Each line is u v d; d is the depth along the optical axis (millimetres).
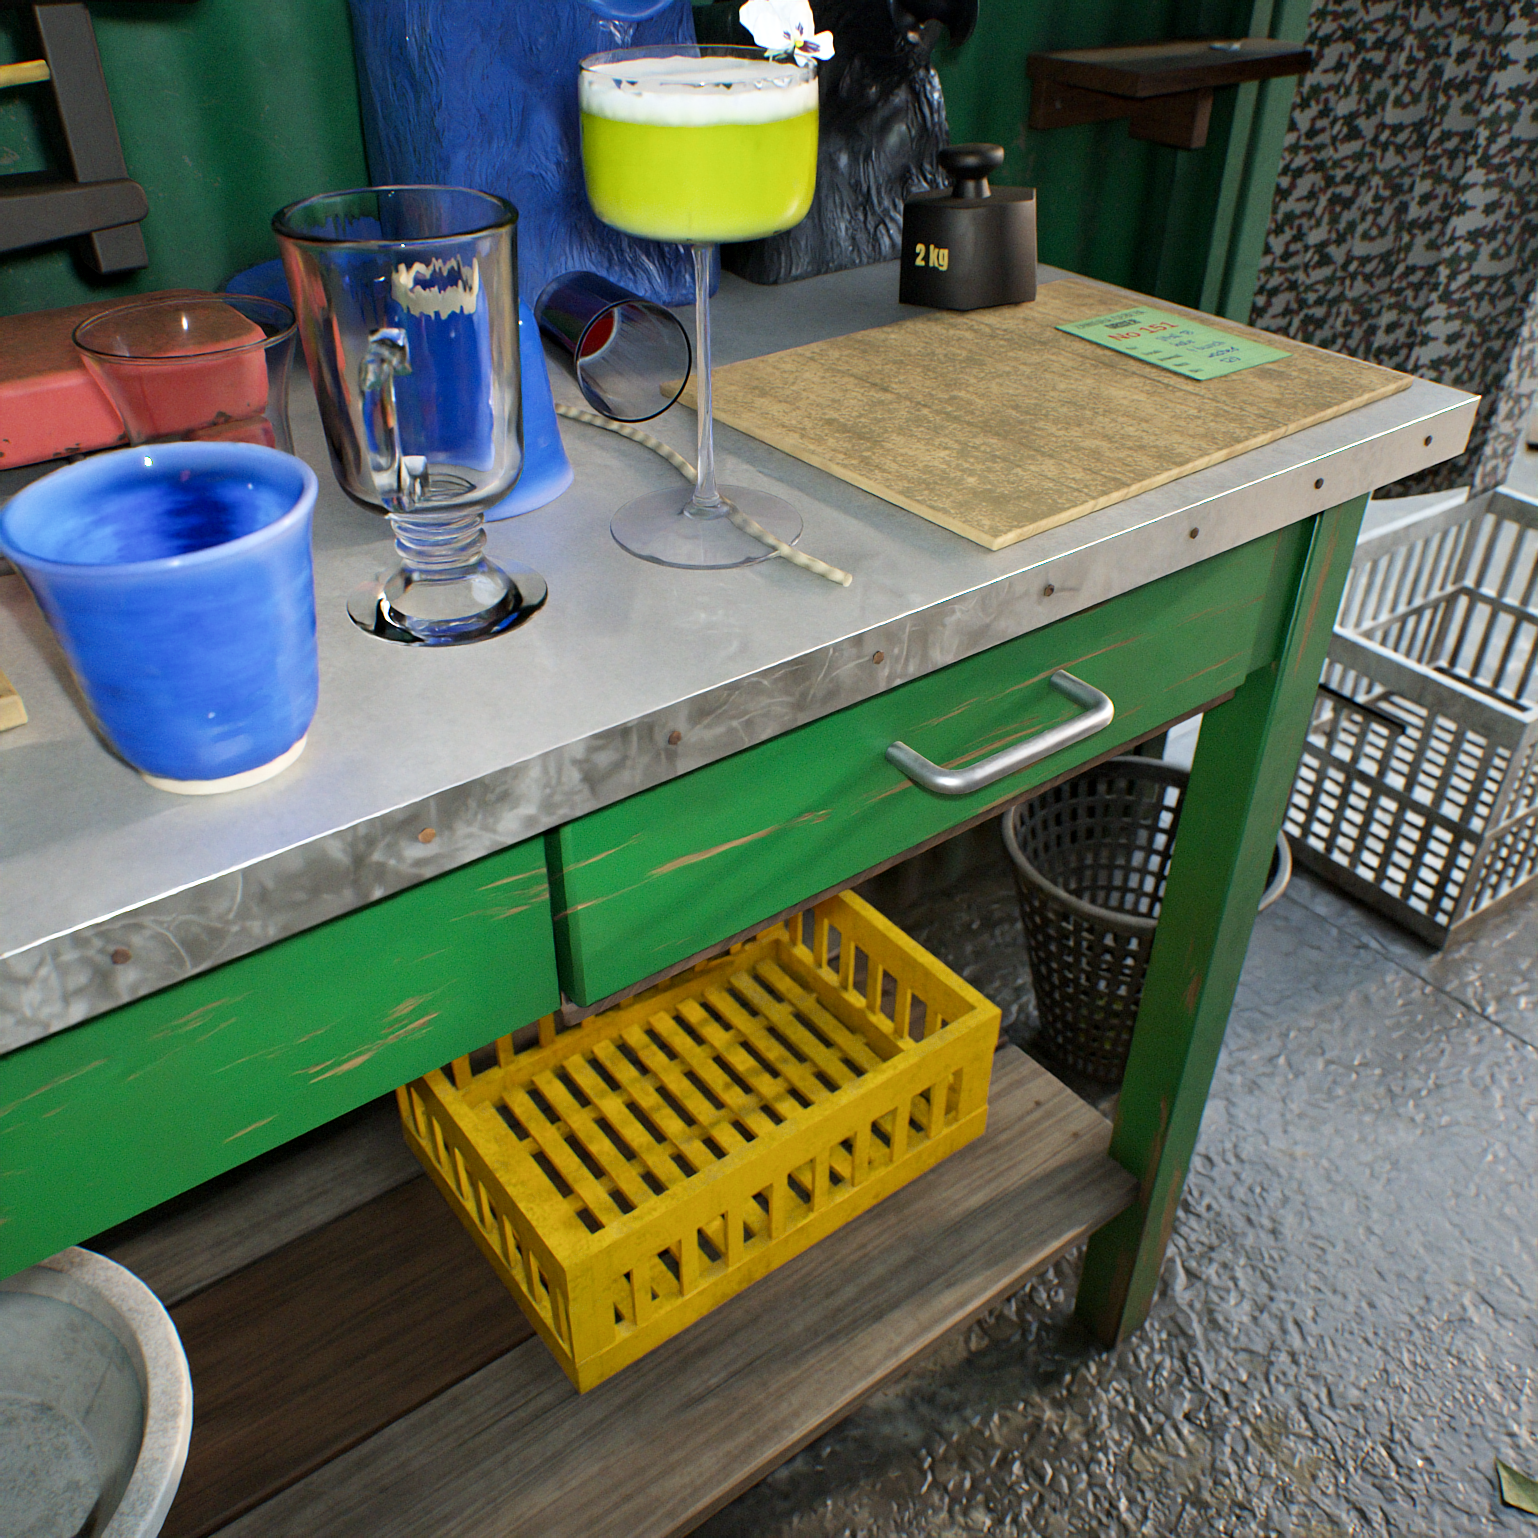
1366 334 1236
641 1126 1067
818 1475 1061
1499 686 1955
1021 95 1159
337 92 834
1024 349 743
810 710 504
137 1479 746
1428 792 1784
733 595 523
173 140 794
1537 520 1829
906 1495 1049
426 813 419
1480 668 1972
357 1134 1073
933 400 678
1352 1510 1042
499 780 431
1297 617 764
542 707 457
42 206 563
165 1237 995
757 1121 1072
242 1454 865
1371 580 1796
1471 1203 1273
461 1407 892
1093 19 1169
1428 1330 1166
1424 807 1515
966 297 790
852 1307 953
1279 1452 1079
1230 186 1293
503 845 444
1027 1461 1071
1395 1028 1455
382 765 429
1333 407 676
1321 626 786
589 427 662
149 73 773
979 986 1501
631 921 543
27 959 362
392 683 469
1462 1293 1195
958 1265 982
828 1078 1116
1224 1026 972
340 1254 985
